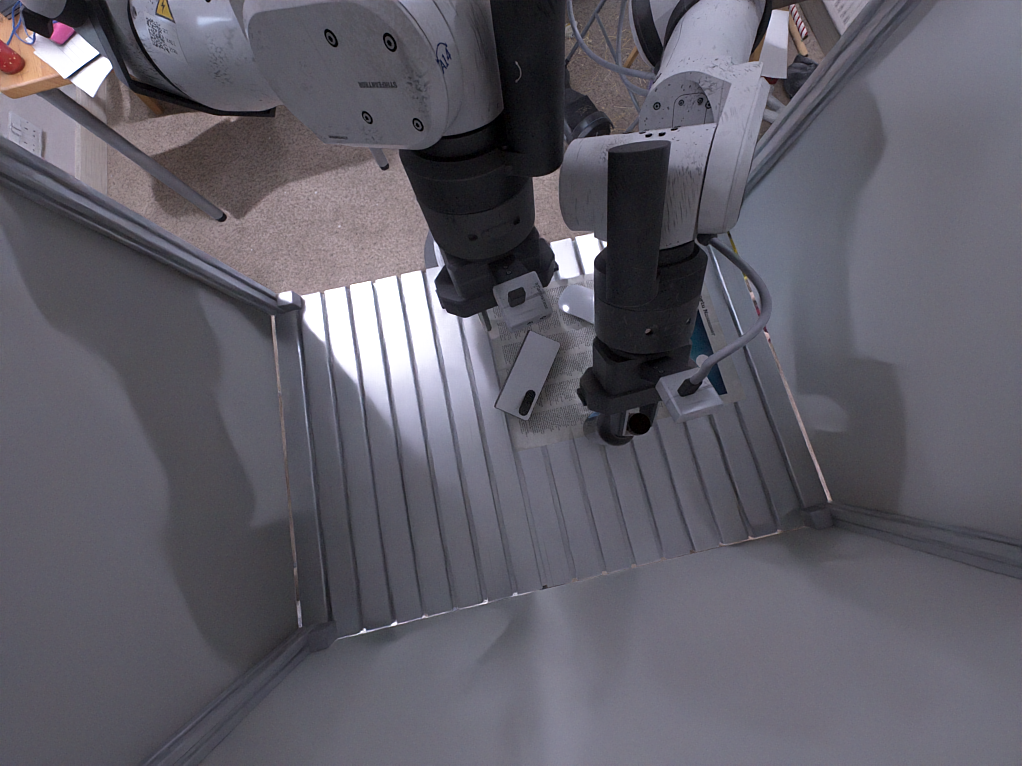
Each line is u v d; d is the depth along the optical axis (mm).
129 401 383
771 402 607
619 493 582
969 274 351
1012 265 322
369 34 140
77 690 296
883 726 236
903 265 404
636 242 213
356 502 587
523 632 446
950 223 357
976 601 328
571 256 666
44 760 271
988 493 375
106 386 365
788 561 472
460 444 602
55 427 319
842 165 445
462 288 308
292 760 324
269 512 544
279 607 523
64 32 932
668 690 304
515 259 283
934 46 341
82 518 323
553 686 340
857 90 411
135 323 408
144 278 430
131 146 1187
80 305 358
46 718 276
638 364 314
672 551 564
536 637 428
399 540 574
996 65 306
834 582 404
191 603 401
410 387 623
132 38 227
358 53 148
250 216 1565
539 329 639
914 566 400
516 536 572
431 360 632
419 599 558
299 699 414
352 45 146
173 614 380
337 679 437
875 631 318
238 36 195
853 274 461
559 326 640
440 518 591
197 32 204
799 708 261
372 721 350
